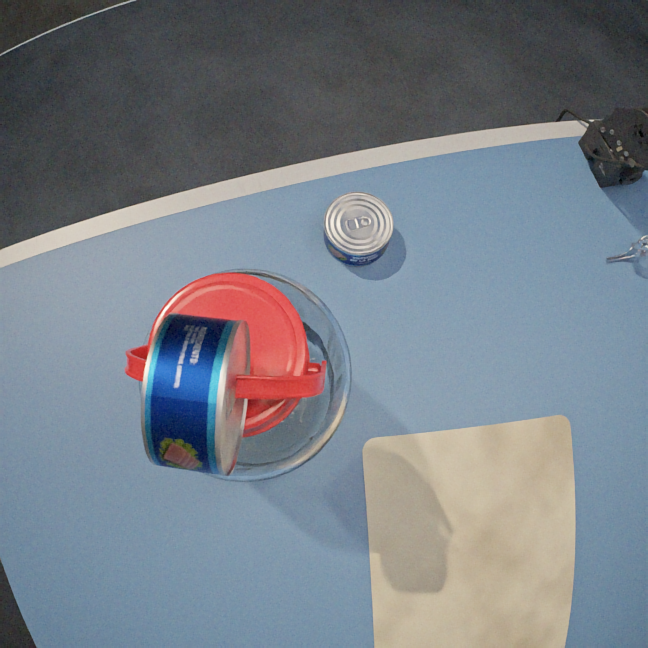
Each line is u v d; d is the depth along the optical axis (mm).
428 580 566
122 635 545
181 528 588
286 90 1809
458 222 688
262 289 352
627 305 657
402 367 638
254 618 558
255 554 580
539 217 691
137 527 587
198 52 1870
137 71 1852
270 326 346
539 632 537
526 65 1862
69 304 661
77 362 641
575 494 591
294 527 589
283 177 709
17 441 612
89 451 611
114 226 693
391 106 1788
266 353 341
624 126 591
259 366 339
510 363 638
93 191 1709
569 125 739
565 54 1896
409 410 624
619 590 546
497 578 564
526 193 700
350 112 1780
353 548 581
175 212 697
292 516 592
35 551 572
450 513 588
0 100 1854
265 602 564
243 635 551
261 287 352
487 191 701
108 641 541
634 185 709
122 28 1930
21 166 1749
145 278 669
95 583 565
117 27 1934
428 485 598
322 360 380
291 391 307
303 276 668
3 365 639
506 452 606
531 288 663
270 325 346
